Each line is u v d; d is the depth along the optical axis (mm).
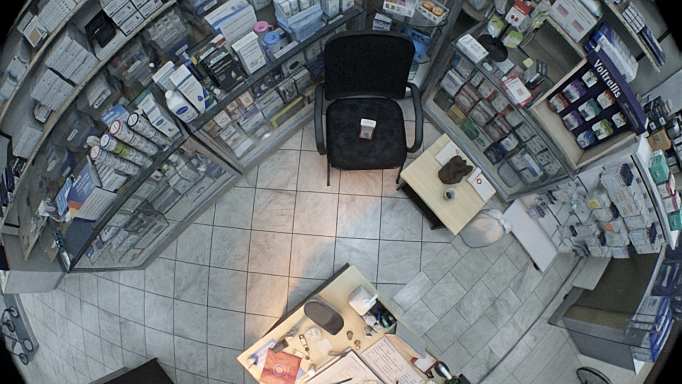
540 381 1806
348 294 1288
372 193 2137
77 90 1102
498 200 2121
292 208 2120
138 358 1872
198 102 1234
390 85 1676
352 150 1690
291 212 2114
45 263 1720
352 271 1308
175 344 1914
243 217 2109
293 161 2186
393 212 2110
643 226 897
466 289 1996
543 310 1941
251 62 1263
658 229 838
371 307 1181
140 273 2021
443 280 2013
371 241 2072
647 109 874
